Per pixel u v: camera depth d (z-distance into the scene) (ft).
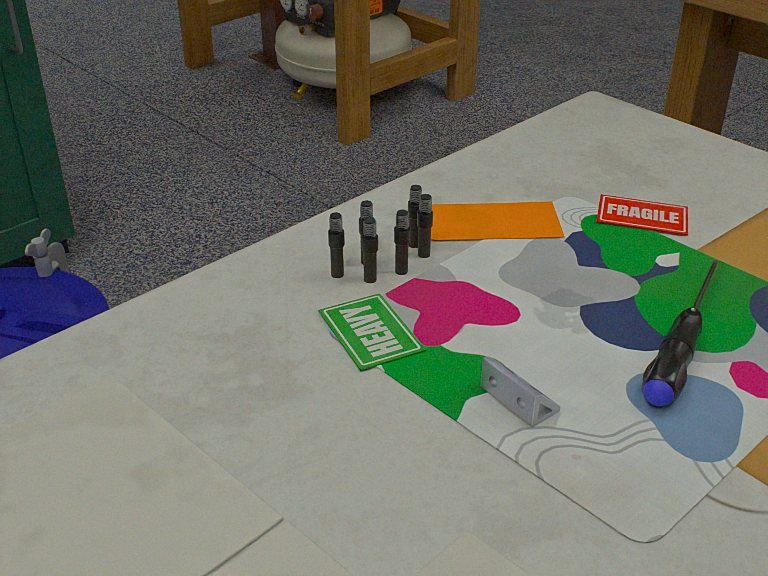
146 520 1.723
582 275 2.391
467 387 2.036
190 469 1.828
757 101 9.243
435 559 1.653
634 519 1.735
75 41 10.527
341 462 1.858
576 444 1.894
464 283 2.360
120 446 1.879
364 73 8.184
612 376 2.067
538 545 1.691
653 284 2.359
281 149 8.354
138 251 6.976
